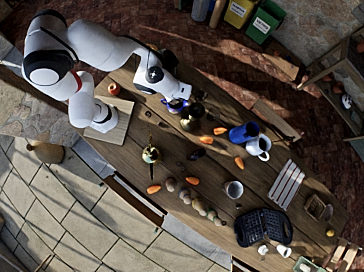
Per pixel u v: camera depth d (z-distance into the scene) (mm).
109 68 415
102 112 737
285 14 1576
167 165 938
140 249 1530
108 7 1970
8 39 1748
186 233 1591
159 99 993
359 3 881
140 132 956
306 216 941
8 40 1660
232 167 960
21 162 1559
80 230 1510
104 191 1603
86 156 1641
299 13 1471
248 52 1978
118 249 1512
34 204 1500
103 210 1568
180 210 904
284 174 969
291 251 896
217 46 1955
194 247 1570
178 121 980
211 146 971
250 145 884
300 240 911
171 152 951
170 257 1538
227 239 892
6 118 704
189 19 2002
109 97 959
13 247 1368
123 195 841
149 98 990
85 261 1452
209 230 895
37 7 1935
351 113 1659
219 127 958
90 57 346
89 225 1529
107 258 1483
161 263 1521
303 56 1934
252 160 975
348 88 1691
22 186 1517
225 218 912
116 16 1945
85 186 1592
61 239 1469
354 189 1802
